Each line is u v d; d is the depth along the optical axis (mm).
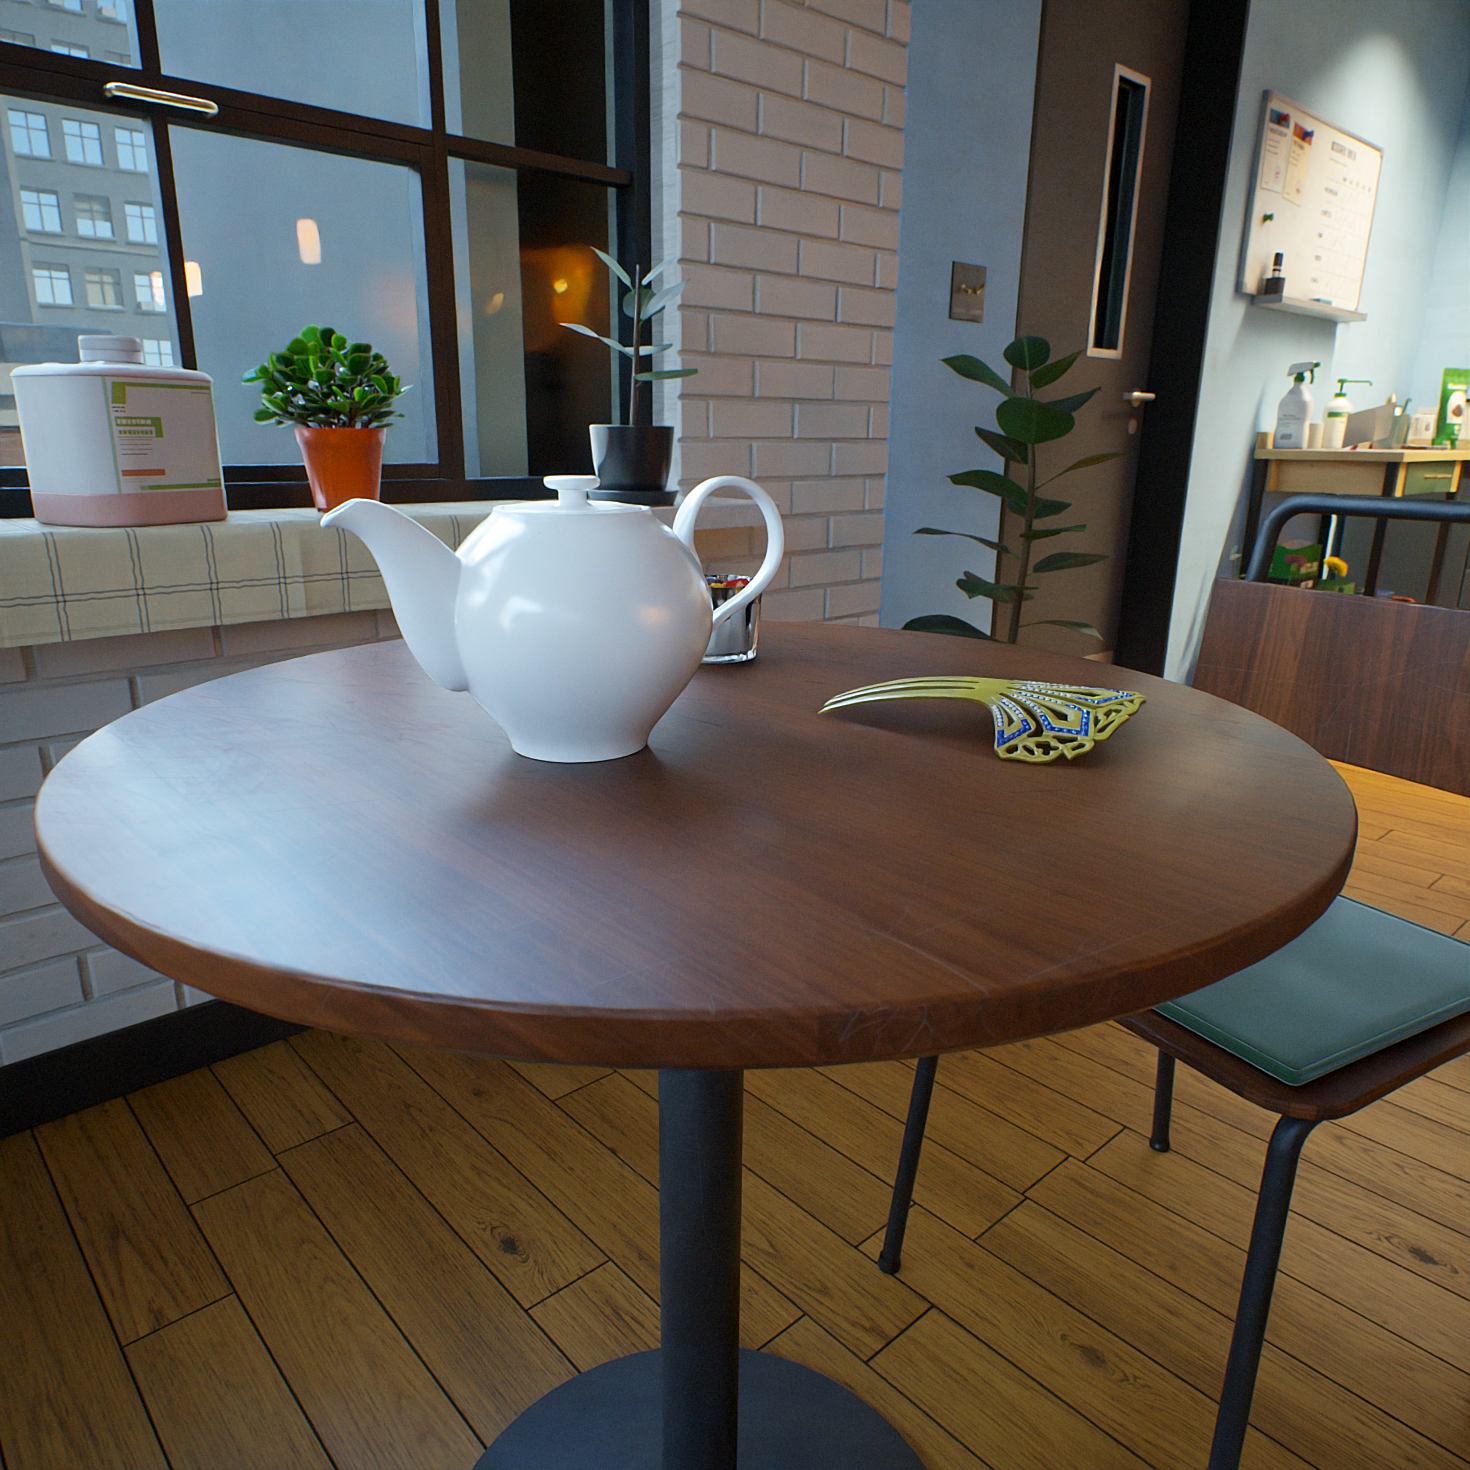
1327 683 1099
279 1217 1272
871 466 2277
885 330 2229
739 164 1877
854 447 2229
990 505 2592
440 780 536
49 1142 1401
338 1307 1142
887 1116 1471
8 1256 1208
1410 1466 976
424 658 538
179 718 647
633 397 1678
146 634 1403
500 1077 1552
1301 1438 1002
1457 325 4206
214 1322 1121
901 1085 1542
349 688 727
